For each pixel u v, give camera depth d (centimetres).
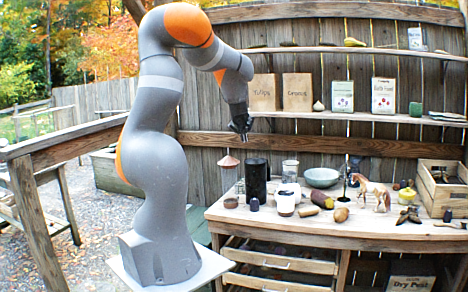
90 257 240.6
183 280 87.7
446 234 92.7
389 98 132.3
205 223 174.2
